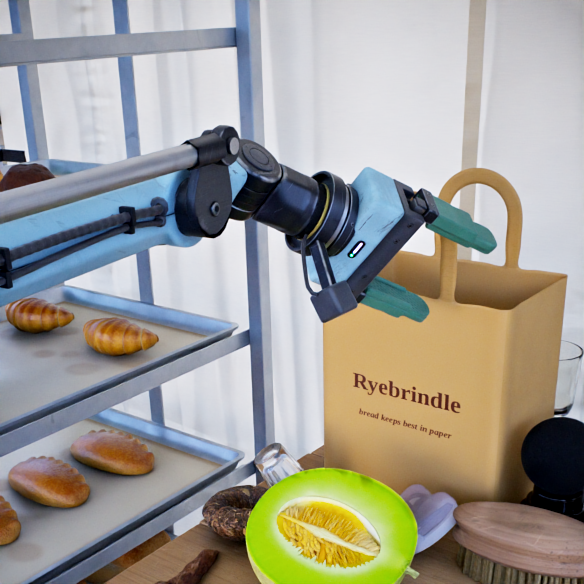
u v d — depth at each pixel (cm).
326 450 100.9
